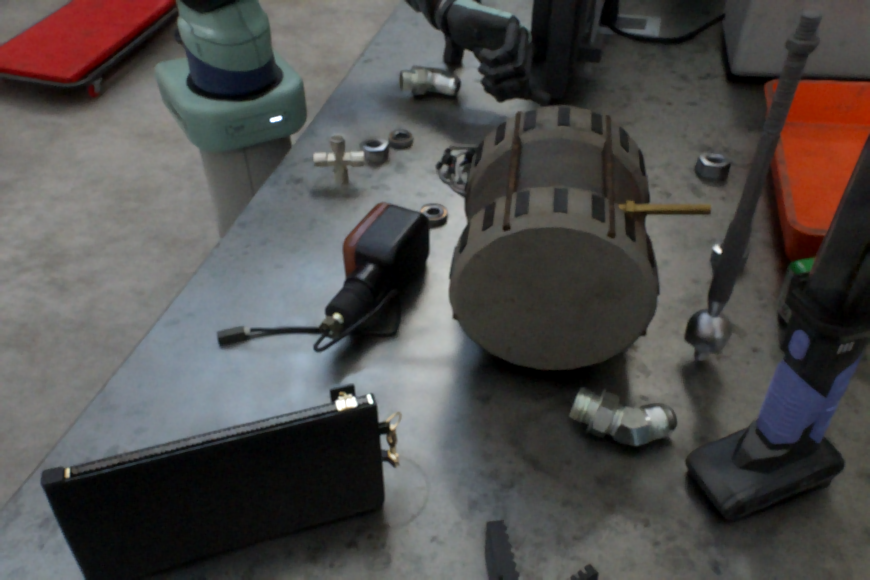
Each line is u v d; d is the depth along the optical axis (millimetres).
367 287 728
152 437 660
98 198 2563
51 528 603
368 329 749
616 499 612
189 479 524
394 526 596
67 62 2978
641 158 722
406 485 622
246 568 574
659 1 1283
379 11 3608
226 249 839
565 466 634
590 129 693
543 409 676
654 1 1284
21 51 3032
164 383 703
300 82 1460
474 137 1000
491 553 539
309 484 561
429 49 1180
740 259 639
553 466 634
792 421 560
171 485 523
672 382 698
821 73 1064
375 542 587
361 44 3371
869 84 968
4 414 1927
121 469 505
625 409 638
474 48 1029
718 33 1195
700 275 801
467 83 1103
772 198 895
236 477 536
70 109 2966
